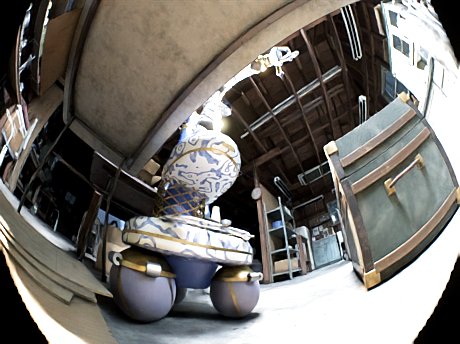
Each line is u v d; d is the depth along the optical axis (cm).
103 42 36.1
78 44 29.2
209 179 66.8
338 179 44.9
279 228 264.8
